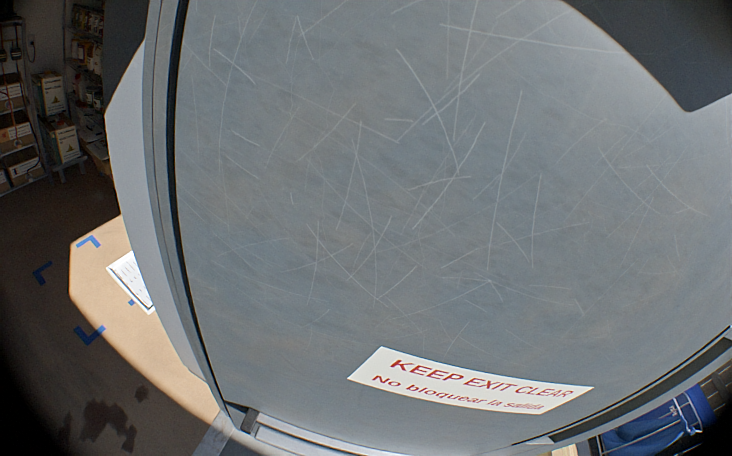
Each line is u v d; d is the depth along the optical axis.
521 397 0.222
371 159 0.121
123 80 0.296
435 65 0.097
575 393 0.213
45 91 1.138
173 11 0.137
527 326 0.159
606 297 0.137
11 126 0.873
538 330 0.160
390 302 0.164
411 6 0.088
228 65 0.109
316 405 0.319
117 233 1.464
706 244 0.104
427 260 0.142
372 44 0.097
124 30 0.258
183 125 0.129
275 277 0.173
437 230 0.132
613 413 0.280
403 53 0.097
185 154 0.138
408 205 0.128
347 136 0.117
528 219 0.121
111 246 1.359
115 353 0.889
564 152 0.103
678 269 0.117
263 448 0.893
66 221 1.249
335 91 0.109
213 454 0.759
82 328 0.861
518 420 0.267
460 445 0.366
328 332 0.196
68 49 1.294
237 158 0.133
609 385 0.203
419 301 0.160
